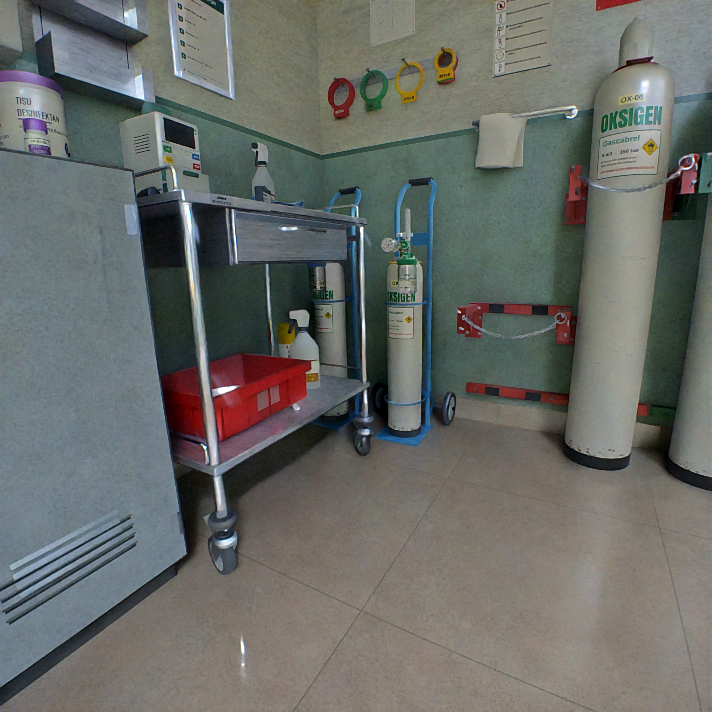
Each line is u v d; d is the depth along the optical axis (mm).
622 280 1195
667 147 1114
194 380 1194
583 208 1420
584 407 1340
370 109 1722
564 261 1494
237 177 1476
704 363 1156
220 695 650
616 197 1161
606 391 1281
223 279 1467
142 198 764
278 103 1623
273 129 1614
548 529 1052
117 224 679
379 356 1989
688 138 1232
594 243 1239
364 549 1002
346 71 1761
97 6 991
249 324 1605
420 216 1736
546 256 1521
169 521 826
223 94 1366
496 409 1740
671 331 1368
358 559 968
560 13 1327
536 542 1005
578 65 1337
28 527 597
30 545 601
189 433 988
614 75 1121
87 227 637
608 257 1206
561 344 1560
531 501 1180
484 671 682
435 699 639
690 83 1198
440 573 915
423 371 1886
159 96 1176
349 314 2025
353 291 1763
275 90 1600
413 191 1727
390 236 1825
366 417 1421
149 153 861
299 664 705
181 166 904
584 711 606
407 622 788
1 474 561
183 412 981
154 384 771
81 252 633
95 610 699
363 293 1331
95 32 996
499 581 884
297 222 995
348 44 1729
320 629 777
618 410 1283
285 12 1599
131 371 727
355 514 1145
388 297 1535
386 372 1988
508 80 1455
